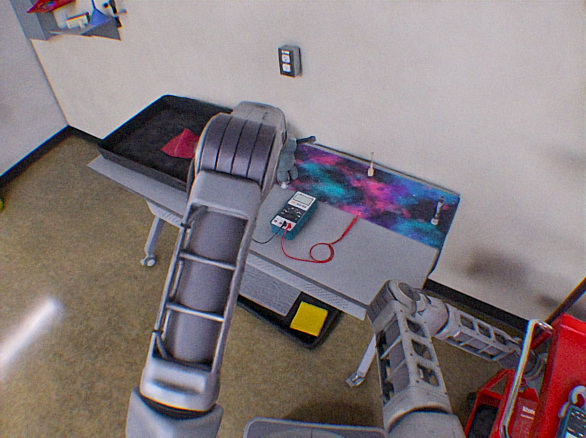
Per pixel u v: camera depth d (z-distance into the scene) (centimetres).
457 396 151.9
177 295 46.1
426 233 122.3
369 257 117.1
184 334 43.7
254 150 46.6
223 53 156.5
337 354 170.8
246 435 122.5
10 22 225.1
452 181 138.3
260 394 159.2
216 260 45.7
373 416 149.6
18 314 188.4
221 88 172.7
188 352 43.4
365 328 179.1
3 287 201.7
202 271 45.4
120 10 169.8
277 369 167.1
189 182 49.7
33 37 214.7
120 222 235.8
